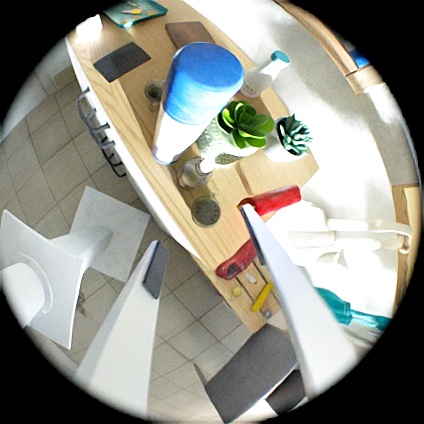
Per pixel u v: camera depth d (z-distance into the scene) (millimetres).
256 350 958
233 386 826
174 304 1250
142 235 1194
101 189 1133
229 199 349
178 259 1270
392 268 330
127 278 1152
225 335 1358
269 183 376
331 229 443
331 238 461
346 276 548
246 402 660
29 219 948
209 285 1328
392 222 269
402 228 235
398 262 289
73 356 959
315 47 237
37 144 967
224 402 747
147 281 71
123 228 1159
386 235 327
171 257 1257
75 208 1074
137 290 65
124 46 286
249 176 363
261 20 273
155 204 479
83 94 350
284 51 303
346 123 302
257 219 73
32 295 194
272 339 937
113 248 1134
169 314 1236
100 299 1096
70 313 261
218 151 285
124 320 51
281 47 300
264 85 317
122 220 1158
